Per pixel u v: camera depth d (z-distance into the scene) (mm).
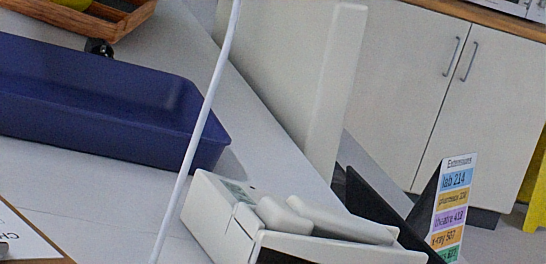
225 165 1523
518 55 5231
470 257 5022
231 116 1743
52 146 1374
